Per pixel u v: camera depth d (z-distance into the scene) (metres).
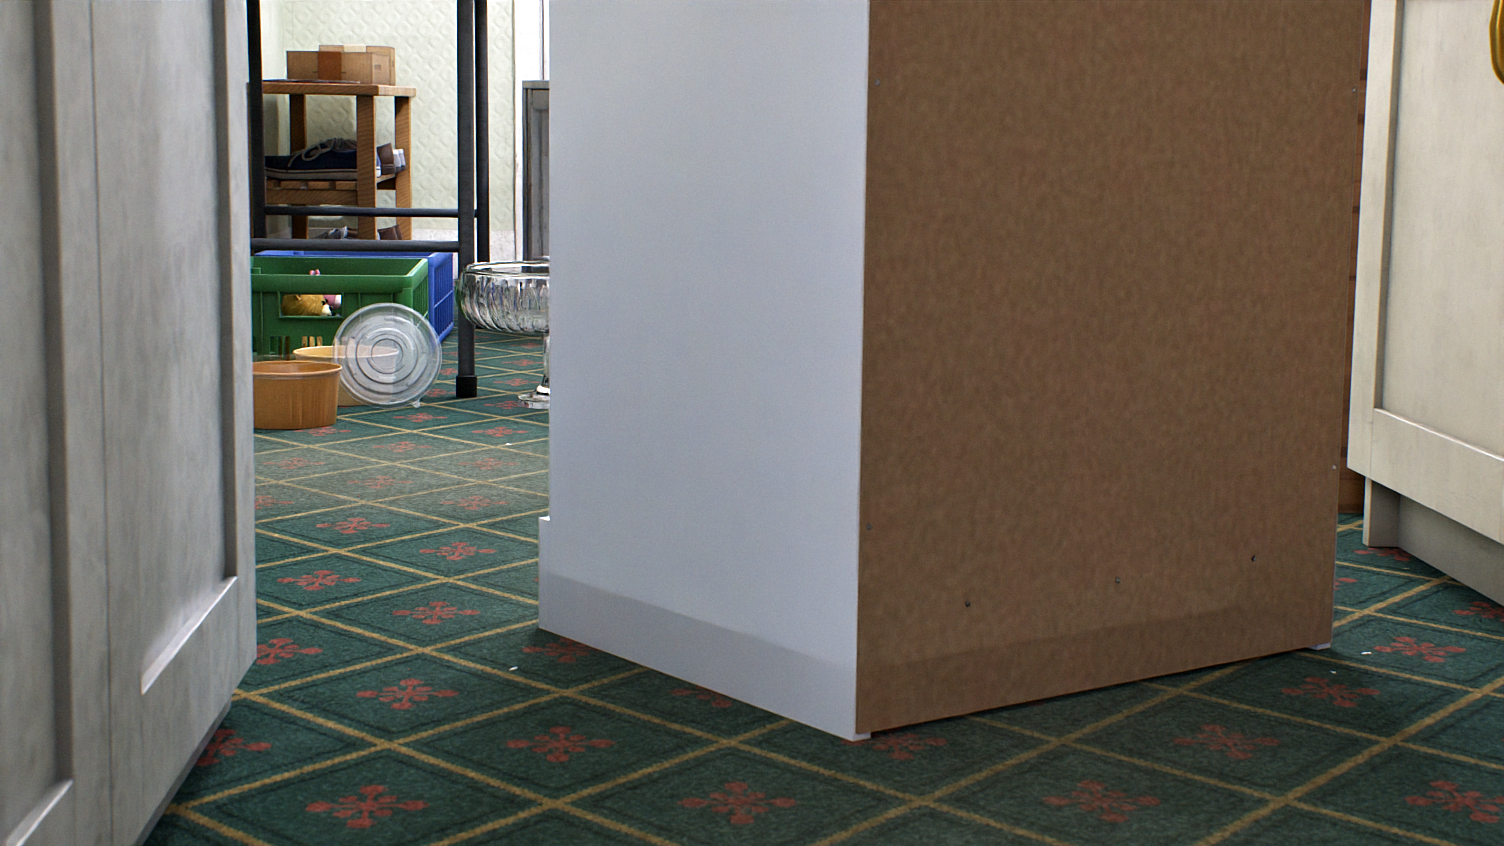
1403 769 1.530
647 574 1.764
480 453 2.834
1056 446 1.655
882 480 1.559
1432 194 2.097
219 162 1.503
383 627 1.896
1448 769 1.532
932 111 1.548
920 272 1.558
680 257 1.699
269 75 5.259
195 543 1.429
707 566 1.698
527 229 4.394
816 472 1.585
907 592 1.584
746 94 1.620
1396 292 2.190
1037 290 1.625
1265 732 1.613
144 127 1.273
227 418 1.526
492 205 5.574
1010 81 1.587
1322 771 1.521
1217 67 1.710
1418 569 2.195
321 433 2.985
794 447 1.603
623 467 1.781
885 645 1.577
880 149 1.524
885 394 1.551
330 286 3.433
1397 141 2.191
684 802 1.432
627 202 1.750
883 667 1.578
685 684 1.721
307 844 1.346
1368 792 1.477
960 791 1.463
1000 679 1.647
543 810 1.413
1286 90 1.758
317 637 1.859
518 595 2.024
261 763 1.508
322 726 1.597
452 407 3.254
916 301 1.559
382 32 5.504
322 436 2.959
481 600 2.002
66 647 1.075
